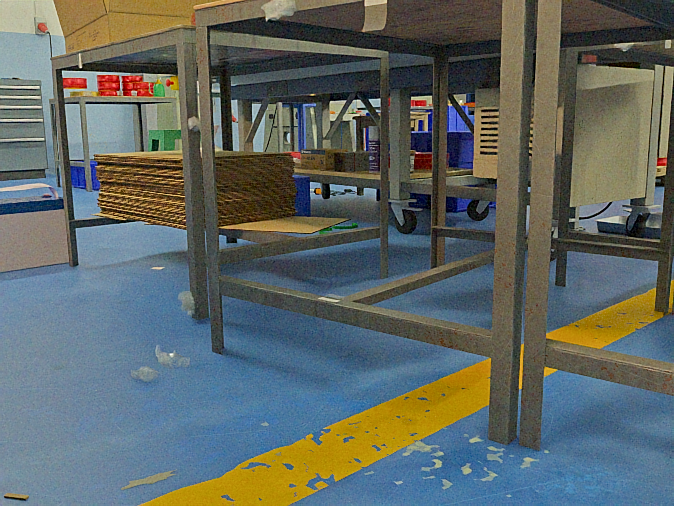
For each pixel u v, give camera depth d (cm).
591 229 274.4
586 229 274.5
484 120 226.0
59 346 136.0
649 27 145.0
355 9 120.7
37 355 130.8
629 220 247.1
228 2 113.2
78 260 223.8
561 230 178.1
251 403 107.1
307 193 310.2
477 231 179.5
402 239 256.3
